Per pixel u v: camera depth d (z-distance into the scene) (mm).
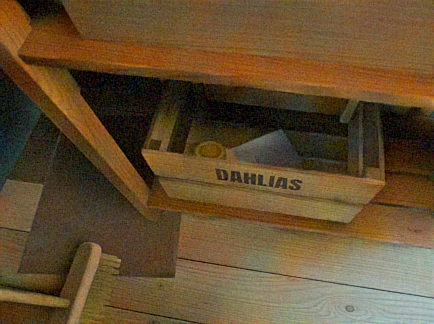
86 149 476
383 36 253
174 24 275
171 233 789
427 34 244
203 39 285
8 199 844
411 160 731
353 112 729
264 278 744
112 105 968
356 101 692
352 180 492
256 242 781
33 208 832
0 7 282
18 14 302
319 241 778
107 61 296
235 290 735
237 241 783
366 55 272
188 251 775
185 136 737
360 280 737
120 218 811
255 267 756
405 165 726
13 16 297
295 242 778
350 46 267
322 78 281
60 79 374
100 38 304
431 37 246
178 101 650
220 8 254
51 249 779
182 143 721
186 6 257
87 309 675
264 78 283
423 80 277
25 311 724
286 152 732
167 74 297
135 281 748
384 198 693
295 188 551
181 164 537
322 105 754
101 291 697
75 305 626
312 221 675
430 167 722
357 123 678
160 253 769
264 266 756
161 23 276
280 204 634
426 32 243
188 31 280
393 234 659
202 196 665
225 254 770
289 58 290
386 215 677
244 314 712
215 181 581
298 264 756
